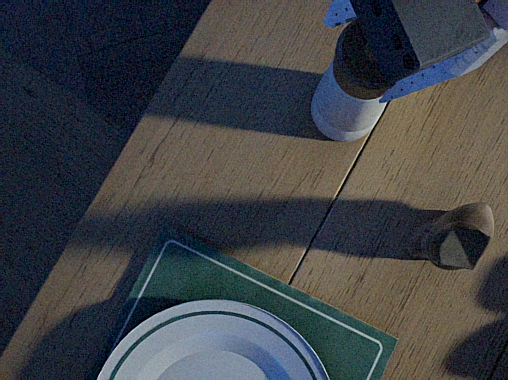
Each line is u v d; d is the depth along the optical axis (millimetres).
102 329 584
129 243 593
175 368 568
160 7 1407
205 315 563
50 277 590
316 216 596
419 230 583
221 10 621
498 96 610
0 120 910
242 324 563
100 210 597
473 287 588
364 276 590
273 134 606
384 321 585
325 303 581
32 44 1397
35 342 583
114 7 1407
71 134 907
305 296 582
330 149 604
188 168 602
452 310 586
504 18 388
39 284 882
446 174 601
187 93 611
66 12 1406
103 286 589
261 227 595
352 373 573
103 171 901
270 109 609
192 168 602
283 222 596
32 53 1394
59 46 1396
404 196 599
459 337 583
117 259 592
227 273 584
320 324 579
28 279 883
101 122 909
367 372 573
